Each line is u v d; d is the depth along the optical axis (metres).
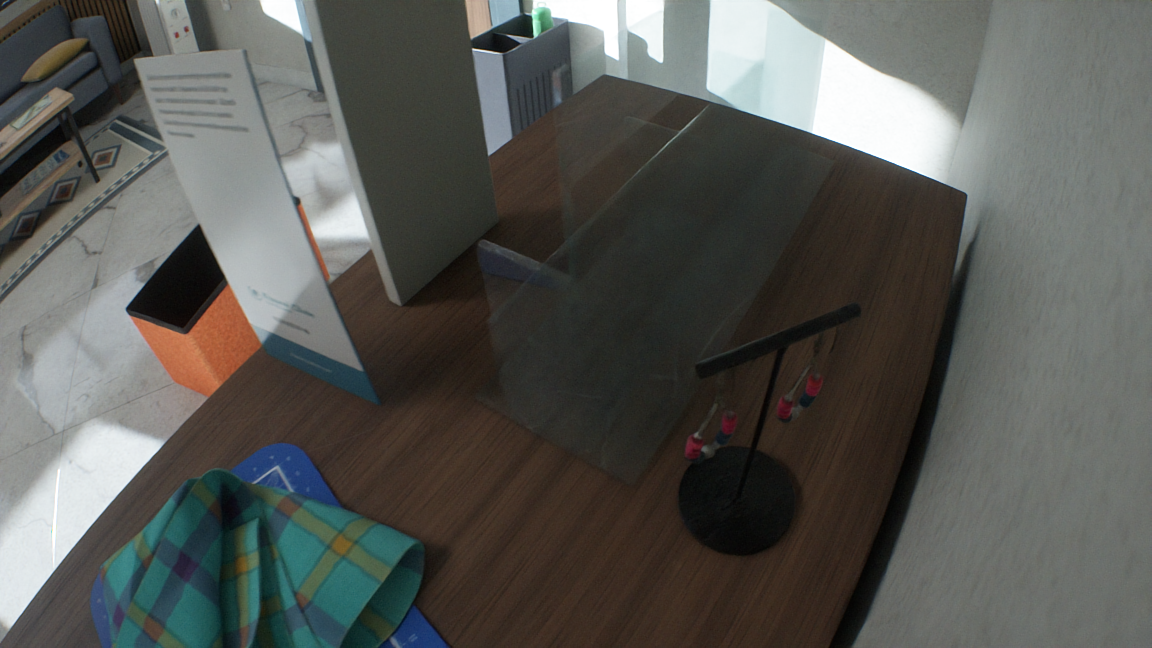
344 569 0.259
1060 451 0.117
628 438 0.322
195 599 0.232
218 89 0.209
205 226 0.293
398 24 0.296
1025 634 0.091
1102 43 0.148
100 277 1.629
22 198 1.825
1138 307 0.093
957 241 0.417
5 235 1.952
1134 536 0.066
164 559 0.238
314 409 0.343
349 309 0.397
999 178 0.377
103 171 2.158
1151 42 0.098
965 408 0.257
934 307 0.372
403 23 0.298
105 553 0.273
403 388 0.351
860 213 0.440
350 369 0.327
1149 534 0.061
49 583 0.254
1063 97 0.208
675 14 1.327
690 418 0.328
